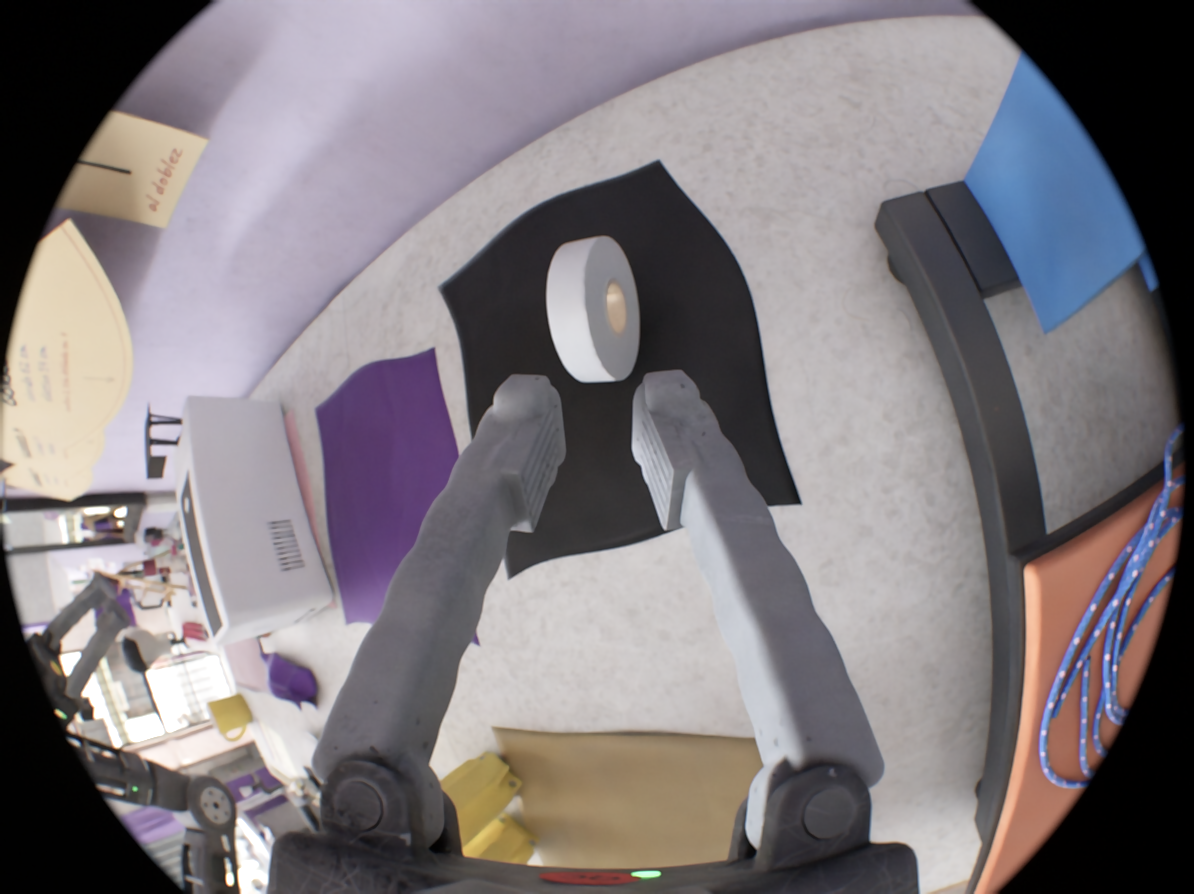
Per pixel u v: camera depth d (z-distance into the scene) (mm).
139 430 428
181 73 88
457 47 183
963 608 167
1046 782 60
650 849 244
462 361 304
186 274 253
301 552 376
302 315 414
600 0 168
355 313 367
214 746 2090
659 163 238
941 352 157
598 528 260
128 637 943
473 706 310
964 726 158
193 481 300
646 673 248
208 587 292
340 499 376
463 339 304
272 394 452
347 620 382
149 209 145
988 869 63
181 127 126
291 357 428
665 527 123
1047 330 113
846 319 197
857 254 192
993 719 135
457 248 309
